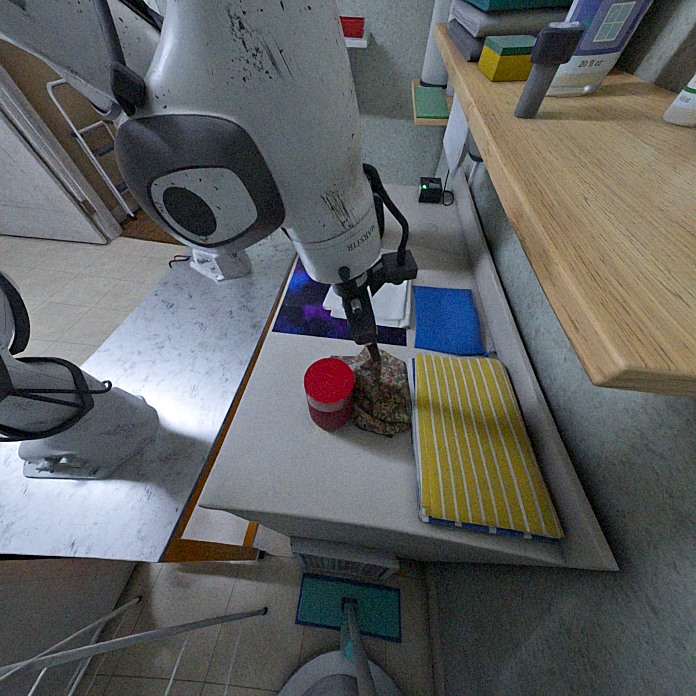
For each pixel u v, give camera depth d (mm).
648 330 139
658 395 345
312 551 854
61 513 548
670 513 328
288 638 1002
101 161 2418
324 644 996
